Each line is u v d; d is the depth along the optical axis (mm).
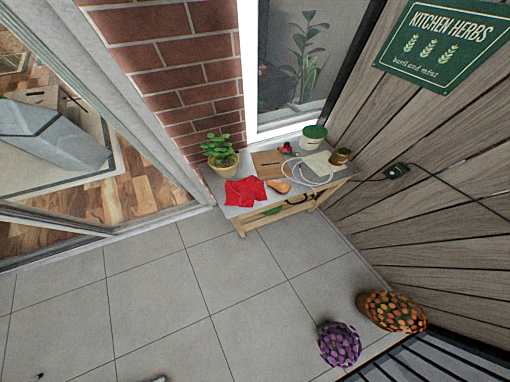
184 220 1558
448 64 475
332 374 1016
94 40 412
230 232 1495
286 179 843
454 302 828
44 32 391
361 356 1058
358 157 898
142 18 406
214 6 433
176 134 738
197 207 1597
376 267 1240
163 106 610
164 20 422
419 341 1097
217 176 855
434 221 720
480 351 780
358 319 1158
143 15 403
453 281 779
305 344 1090
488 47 408
